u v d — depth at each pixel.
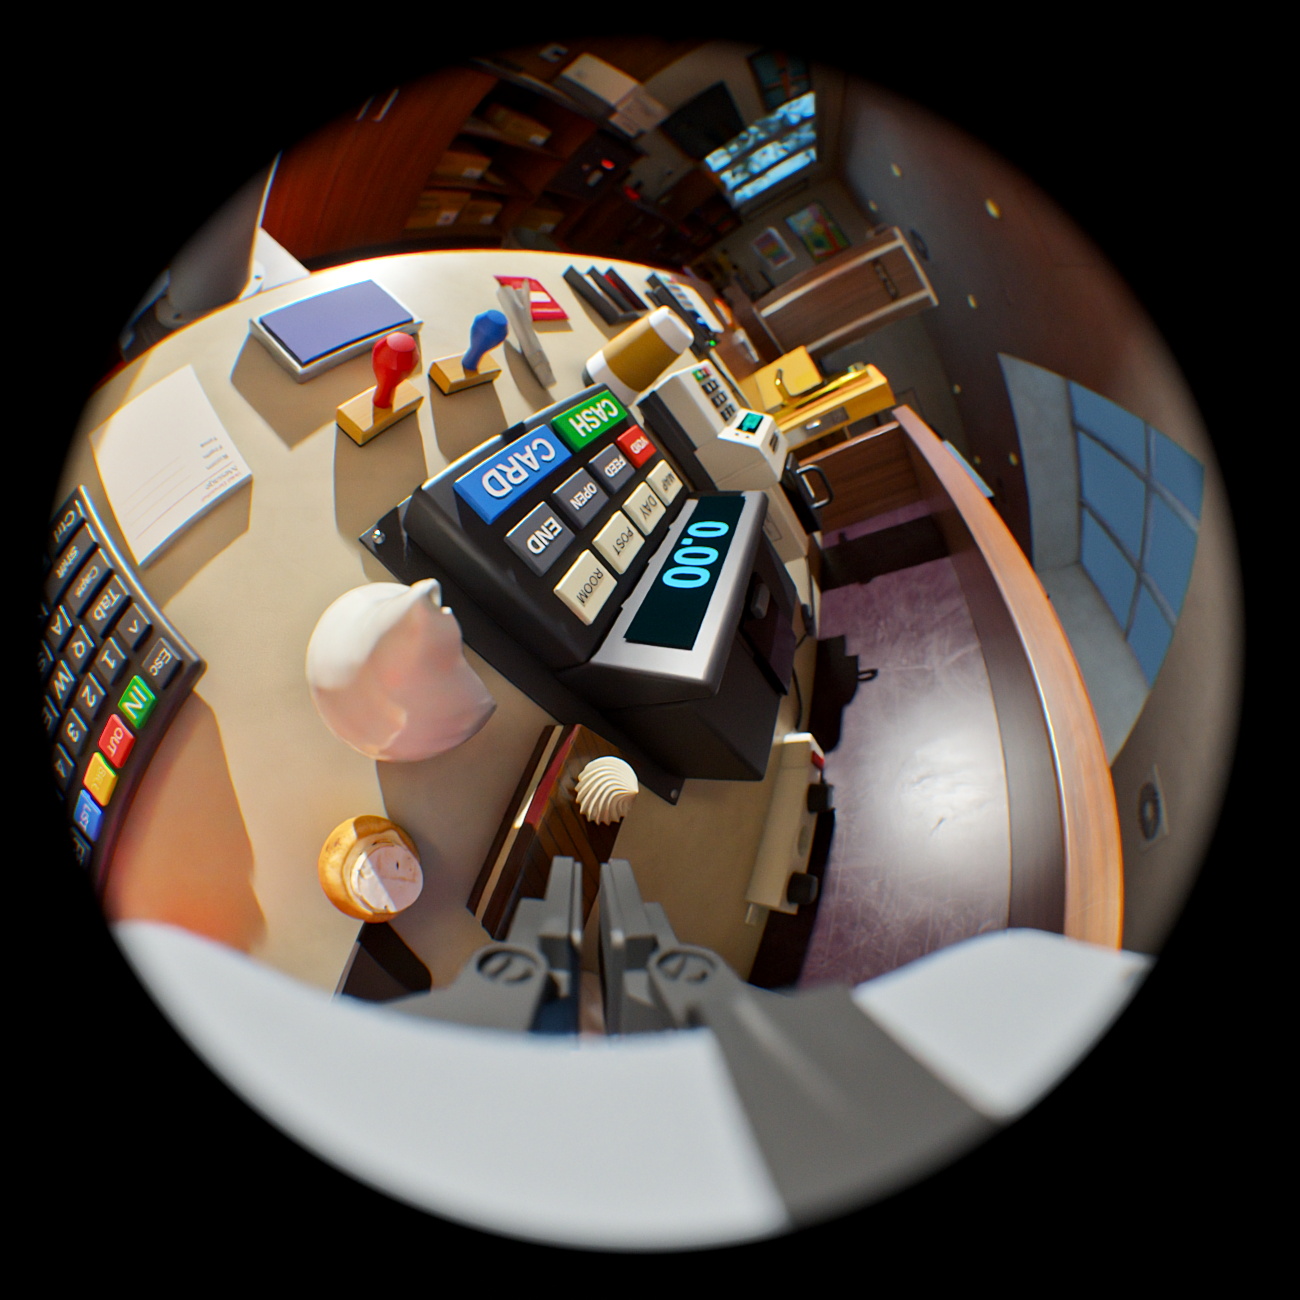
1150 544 1.138
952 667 0.404
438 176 0.540
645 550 0.249
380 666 0.080
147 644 0.061
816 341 1.458
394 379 0.134
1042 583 3.012
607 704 0.224
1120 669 1.754
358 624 0.091
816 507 0.422
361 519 0.156
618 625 0.211
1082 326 0.601
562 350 0.294
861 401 0.437
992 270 1.085
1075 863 0.086
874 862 0.324
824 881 0.348
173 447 0.069
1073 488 2.186
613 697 0.214
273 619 0.118
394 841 0.124
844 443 0.669
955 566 0.476
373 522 0.161
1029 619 0.189
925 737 0.377
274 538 0.120
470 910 0.149
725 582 0.214
